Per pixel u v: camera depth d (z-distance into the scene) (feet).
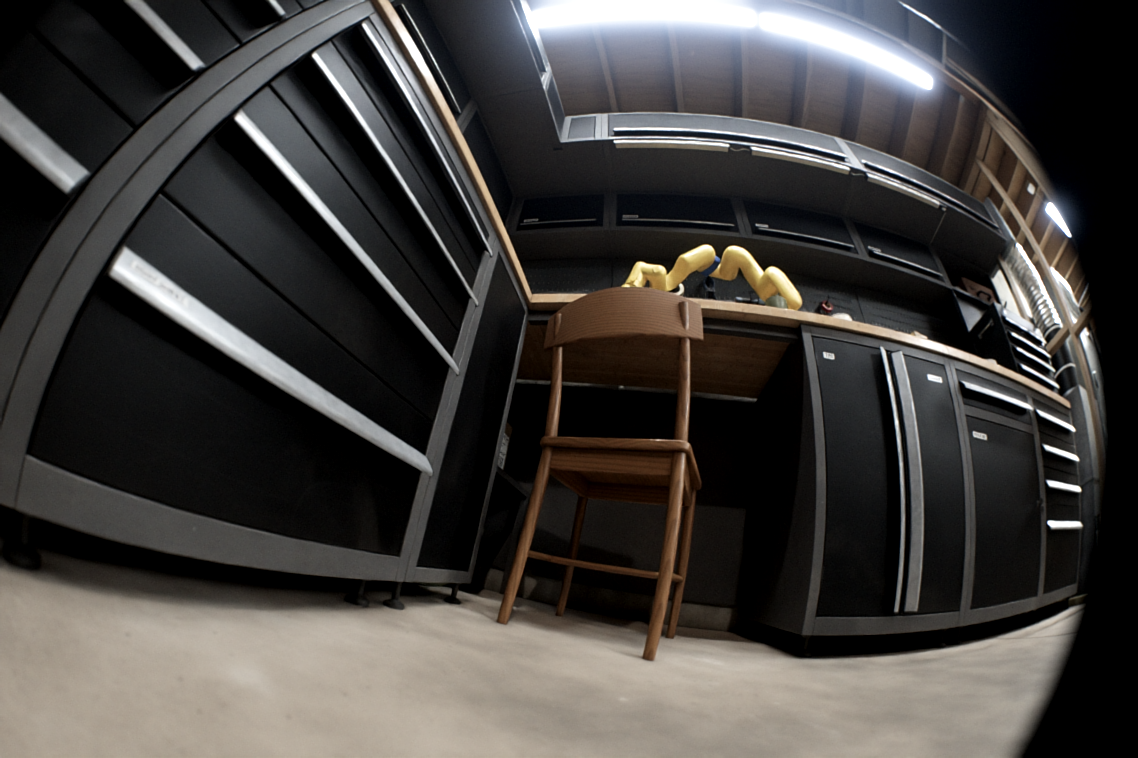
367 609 2.075
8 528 0.606
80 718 0.270
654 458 2.629
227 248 1.041
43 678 0.271
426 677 1.220
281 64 0.918
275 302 1.278
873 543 1.994
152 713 0.423
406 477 2.242
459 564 3.028
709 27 3.219
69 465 0.639
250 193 1.051
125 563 1.096
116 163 0.558
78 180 0.441
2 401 0.419
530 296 3.874
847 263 3.771
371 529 1.976
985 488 1.394
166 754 0.343
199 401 1.048
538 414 5.593
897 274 3.275
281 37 0.844
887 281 3.530
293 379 1.342
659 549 4.397
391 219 1.808
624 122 4.611
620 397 5.231
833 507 2.256
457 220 2.426
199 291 0.978
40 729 0.170
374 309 1.815
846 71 2.327
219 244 1.019
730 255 4.080
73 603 0.579
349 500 1.802
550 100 4.297
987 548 1.222
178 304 0.860
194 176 0.828
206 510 1.098
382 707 0.883
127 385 0.801
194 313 0.922
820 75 2.839
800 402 2.845
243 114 0.857
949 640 1.457
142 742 0.331
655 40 3.976
